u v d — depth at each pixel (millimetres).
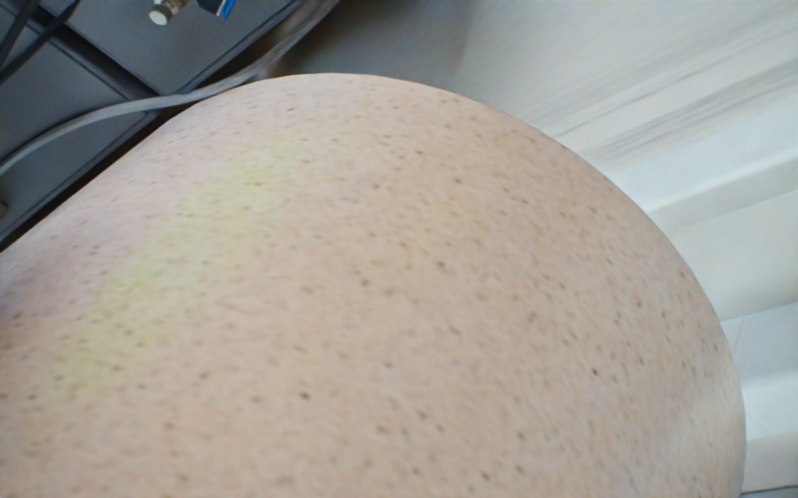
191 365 83
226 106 124
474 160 113
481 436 87
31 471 73
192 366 83
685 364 113
